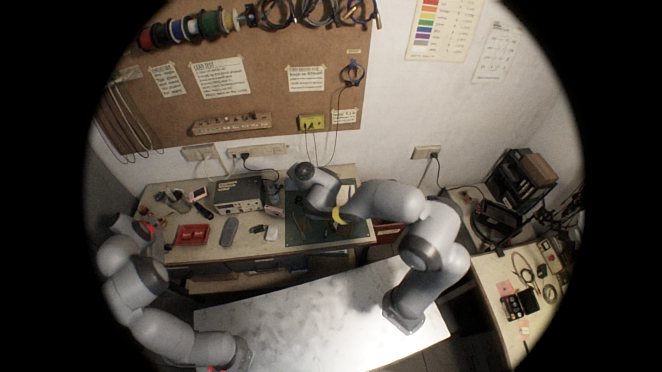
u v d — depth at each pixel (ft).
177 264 3.116
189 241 3.346
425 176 5.173
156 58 2.361
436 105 3.626
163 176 3.995
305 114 3.365
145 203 3.780
